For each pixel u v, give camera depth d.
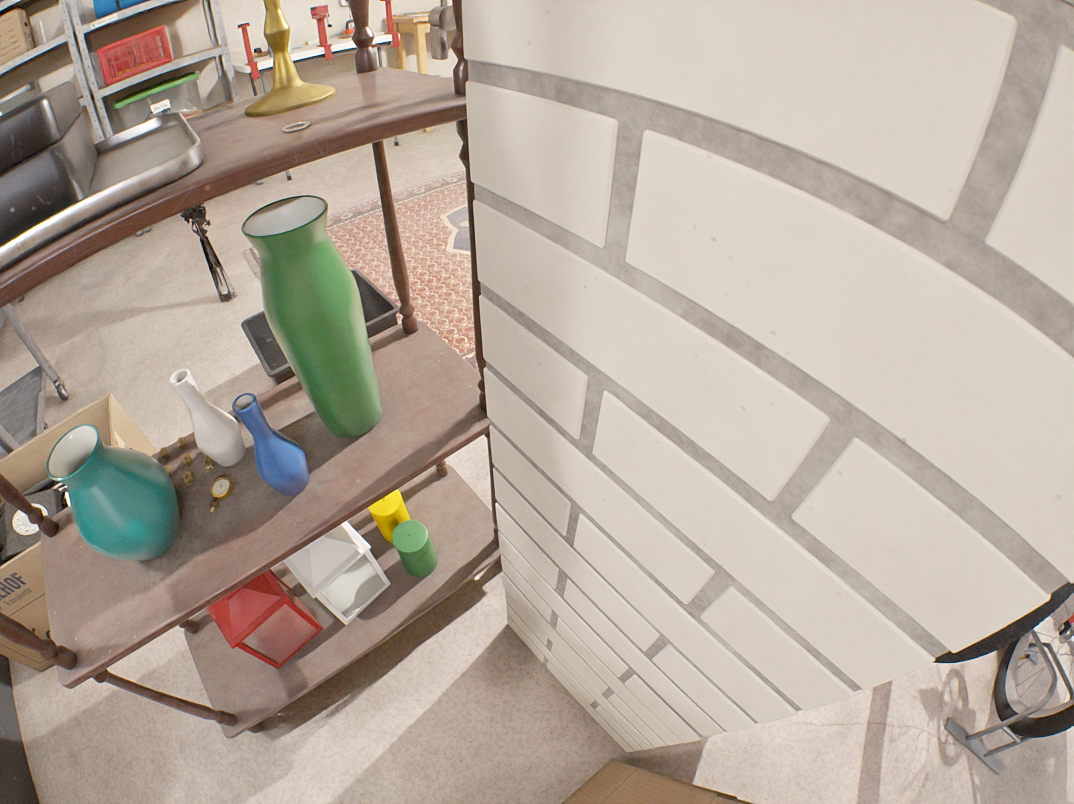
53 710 0.657
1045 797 0.456
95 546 0.390
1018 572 0.115
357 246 1.995
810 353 0.161
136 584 0.441
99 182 0.269
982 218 0.093
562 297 0.268
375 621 0.825
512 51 0.199
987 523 0.124
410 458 0.587
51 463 0.360
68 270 2.048
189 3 1.913
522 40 0.190
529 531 0.517
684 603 0.321
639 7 0.141
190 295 1.783
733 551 0.250
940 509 0.139
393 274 0.676
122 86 1.720
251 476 0.559
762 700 0.295
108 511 0.388
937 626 0.154
